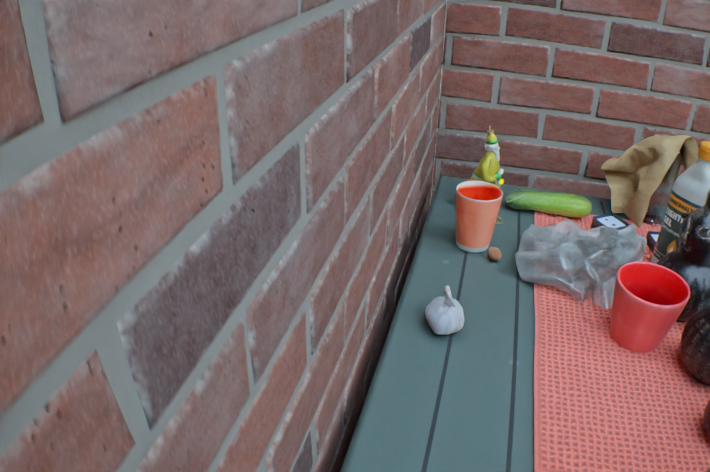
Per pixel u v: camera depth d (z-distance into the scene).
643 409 0.631
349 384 0.691
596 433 0.601
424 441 0.600
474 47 1.172
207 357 0.293
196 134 0.245
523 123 1.228
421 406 0.646
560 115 1.198
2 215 0.142
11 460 0.152
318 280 0.492
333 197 0.490
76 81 0.162
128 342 0.215
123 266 0.205
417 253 0.947
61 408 0.176
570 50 1.123
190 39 0.225
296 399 0.469
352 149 0.530
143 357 0.226
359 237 0.626
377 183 0.685
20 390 0.155
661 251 0.884
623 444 0.585
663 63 1.081
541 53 1.141
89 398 0.192
